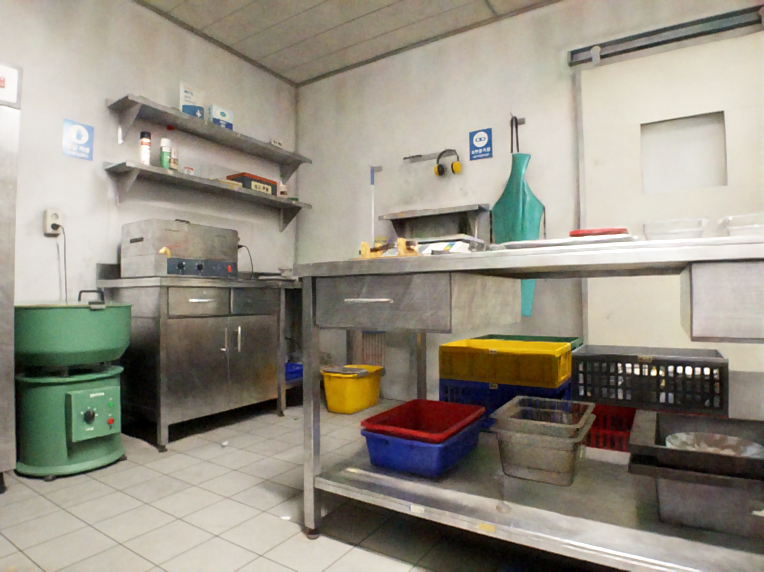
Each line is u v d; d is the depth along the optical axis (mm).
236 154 3327
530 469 1398
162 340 2155
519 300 1679
